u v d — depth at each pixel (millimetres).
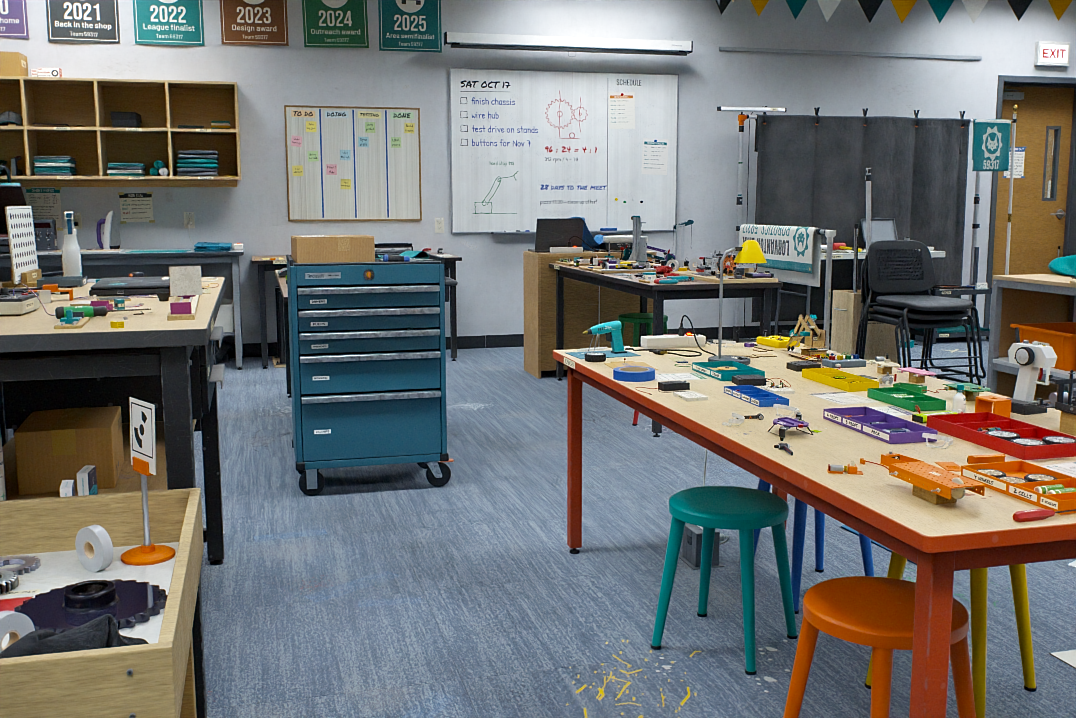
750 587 2587
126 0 7334
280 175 7755
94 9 7283
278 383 6733
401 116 7901
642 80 8332
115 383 2781
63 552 1900
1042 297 4575
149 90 7443
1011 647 2745
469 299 8240
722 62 8492
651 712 2401
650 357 3272
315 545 3569
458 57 7960
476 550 3514
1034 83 9325
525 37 7906
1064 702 2444
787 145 8445
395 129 7904
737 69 8532
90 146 7397
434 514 3918
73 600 1585
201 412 2847
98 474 2384
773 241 7844
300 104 7721
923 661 1614
